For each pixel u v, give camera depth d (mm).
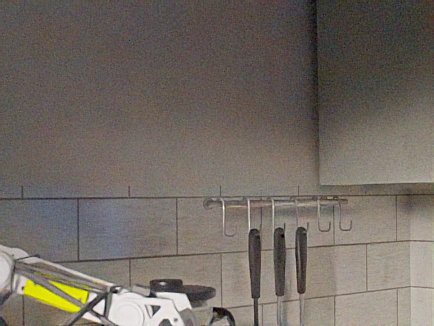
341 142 1772
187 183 1640
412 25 1648
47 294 1179
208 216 1665
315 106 1859
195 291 1350
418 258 2022
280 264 1688
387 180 1687
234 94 1719
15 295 1410
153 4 1603
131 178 1562
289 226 1797
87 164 1506
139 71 1580
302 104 1835
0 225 1398
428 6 1622
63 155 1477
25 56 1438
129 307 1154
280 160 1791
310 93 1851
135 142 1570
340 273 1888
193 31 1660
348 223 1908
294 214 1807
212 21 1690
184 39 1646
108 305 1169
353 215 1919
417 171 1637
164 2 1619
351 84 1754
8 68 1418
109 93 1538
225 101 1704
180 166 1631
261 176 1757
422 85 1630
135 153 1569
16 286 1192
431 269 1995
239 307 1707
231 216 1701
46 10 1464
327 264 1864
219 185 1688
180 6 1642
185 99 1643
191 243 1638
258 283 1653
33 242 1434
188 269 1632
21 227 1421
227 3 1715
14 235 1413
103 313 1164
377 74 1707
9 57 1419
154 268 1584
